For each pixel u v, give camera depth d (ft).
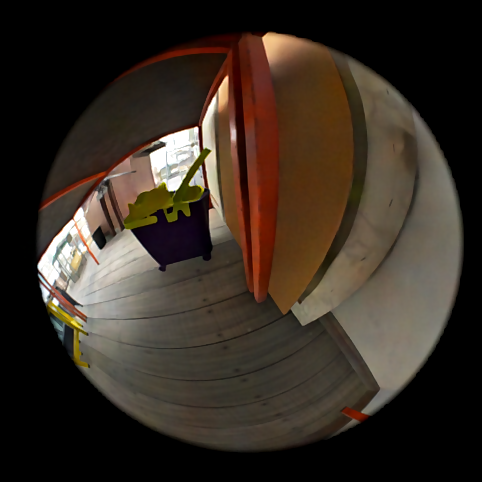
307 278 0.626
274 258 0.947
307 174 0.412
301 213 0.541
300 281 0.698
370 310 0.388
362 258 0.343
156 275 1.465
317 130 0.234
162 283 1.369
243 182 0.526
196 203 1.038
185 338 0.837
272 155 0.346
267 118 0.231
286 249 0.758
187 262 1.676
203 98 0.450
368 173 0.197
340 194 0.310
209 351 0.762
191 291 1.317
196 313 1.102
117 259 1.674
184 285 1.376
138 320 0.811
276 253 0.895
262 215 0.502
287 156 0.459
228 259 1.704
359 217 0.319
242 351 0.790
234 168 0.516
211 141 1.772
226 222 2.285
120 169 1.517
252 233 0.638
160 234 1.085
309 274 0.603
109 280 1.135
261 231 0.556
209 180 3.178
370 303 0.404
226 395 0.294
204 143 2.637
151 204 0.912
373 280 0.405
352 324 0.544
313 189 0.420
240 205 0.623
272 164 0.371
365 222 0.296
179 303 1.172
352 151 0.173
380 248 0.242
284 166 0.513
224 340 0.890
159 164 14.979
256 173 0.385
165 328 0.871
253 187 0.448
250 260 0.905
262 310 1.144
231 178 1.293
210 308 1.165
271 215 0.523
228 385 0.426
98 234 1.719
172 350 0.663
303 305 0.869
